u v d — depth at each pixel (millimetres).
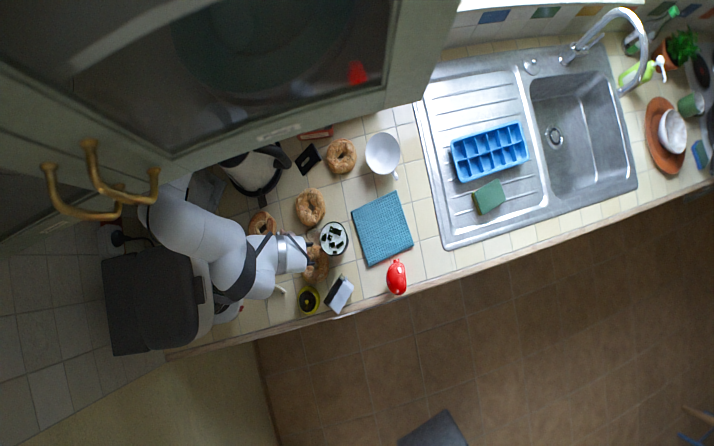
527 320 1907
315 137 945
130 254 618
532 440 1897
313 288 943
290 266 747
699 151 996
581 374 1919
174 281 621
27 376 430
